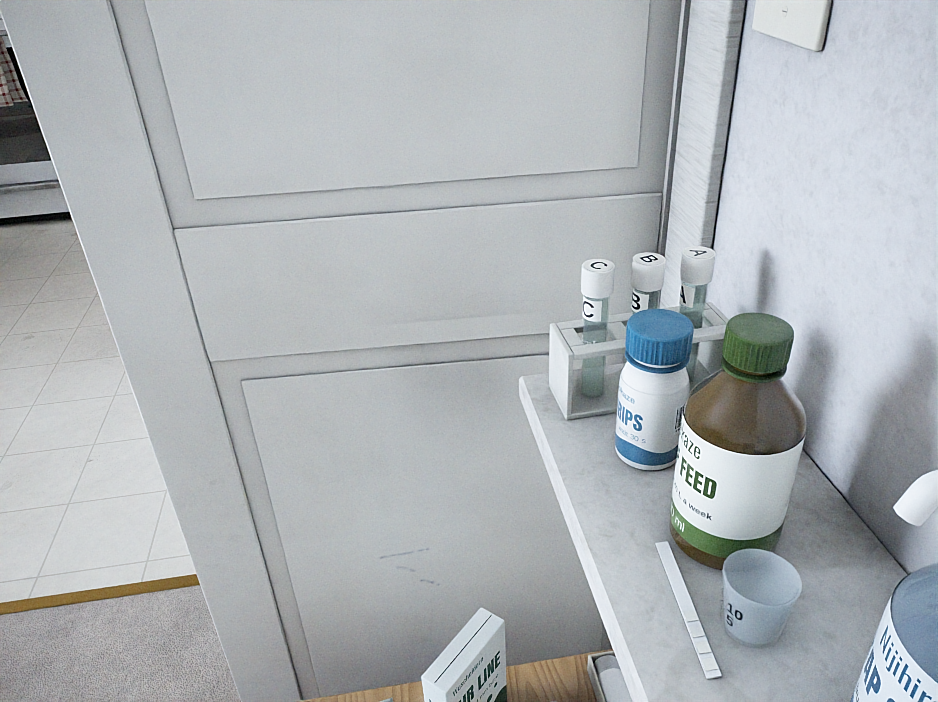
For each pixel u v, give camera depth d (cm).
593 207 58.7
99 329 253.5
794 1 39.4
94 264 57.8
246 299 60.4
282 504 72.4
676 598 35.9
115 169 54.1
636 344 39.9
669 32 52.6
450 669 62.0
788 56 41.5
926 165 32.3
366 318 62.2
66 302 271.8
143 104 52.3
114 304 59.7
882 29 33.9
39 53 49.6
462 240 59.2
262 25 50.0
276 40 50.5
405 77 52.5
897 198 34.3
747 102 46.5
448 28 51.0
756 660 33.0
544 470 72.9
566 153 56.3
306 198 56.8
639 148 56.9
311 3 49.5
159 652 144.1
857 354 38.6
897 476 36.7
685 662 33.1
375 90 52.8
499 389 67.3
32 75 50.3
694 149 52.0
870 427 38.3
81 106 51.6
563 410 48.5
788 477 34.2
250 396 65.5
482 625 65.5
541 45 52.1
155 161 54.4
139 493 182.8
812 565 37.3
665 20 52.2
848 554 37.8
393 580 79.3
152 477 187.6
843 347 39.7
